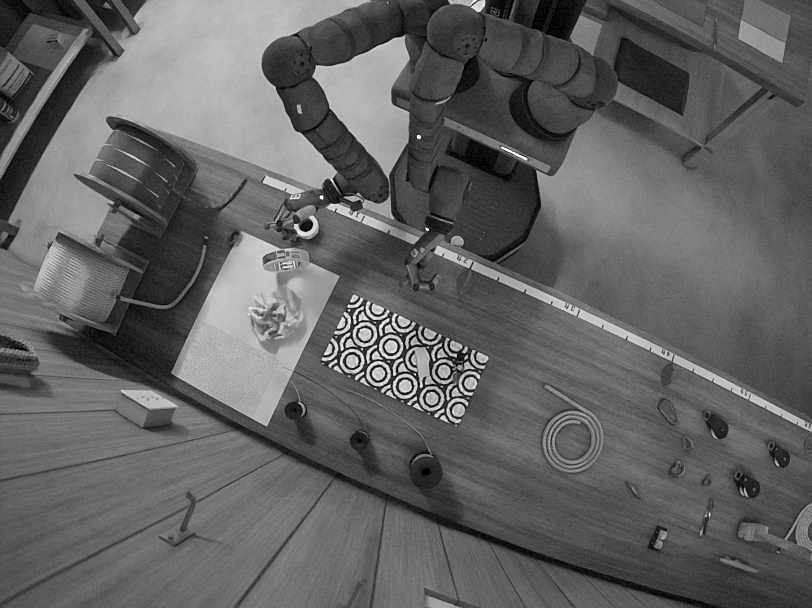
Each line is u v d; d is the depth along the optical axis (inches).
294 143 83.63
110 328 40.74
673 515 43.79
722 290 79.69
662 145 84.13
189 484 26.41
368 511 38.65
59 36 75.42
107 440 25.80
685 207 82.15
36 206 82.24
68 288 36.85
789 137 85.36
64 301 36.80
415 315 47.03
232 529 23.35
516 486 44.49
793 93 52.07
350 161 37.17
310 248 48.05
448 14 26.43
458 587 28.69
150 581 14.86
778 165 84.13
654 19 53.85
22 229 81.49
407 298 47.28
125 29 88.96
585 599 34.73
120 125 39.21
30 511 14.42
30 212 82.06
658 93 76.16
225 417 48.70
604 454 44.91
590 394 45.84
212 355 46.36
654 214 81.83
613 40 78.28
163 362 46.23
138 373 47.42
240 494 29.12
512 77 42.59
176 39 88.02
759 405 45.47
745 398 45.64
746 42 53.18
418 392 45.73
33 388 26.10
